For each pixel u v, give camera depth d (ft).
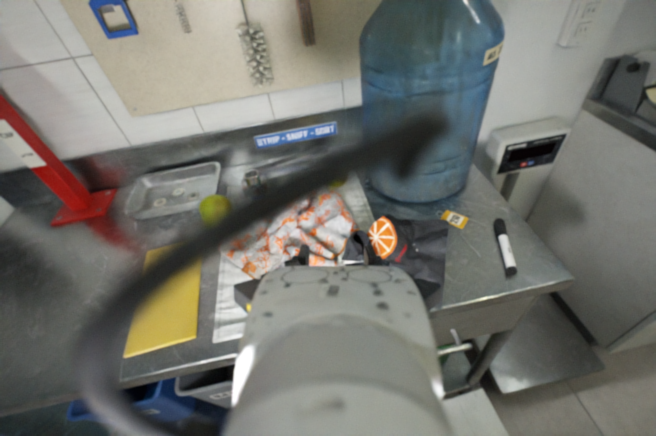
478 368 3.177
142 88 2.458
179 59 2.365
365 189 2.636
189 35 2.270
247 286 0.722
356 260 2.059
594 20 2.663
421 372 0.339
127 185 3.027
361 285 0.578
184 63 2.390
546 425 3.595
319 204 2.495
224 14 2.220
